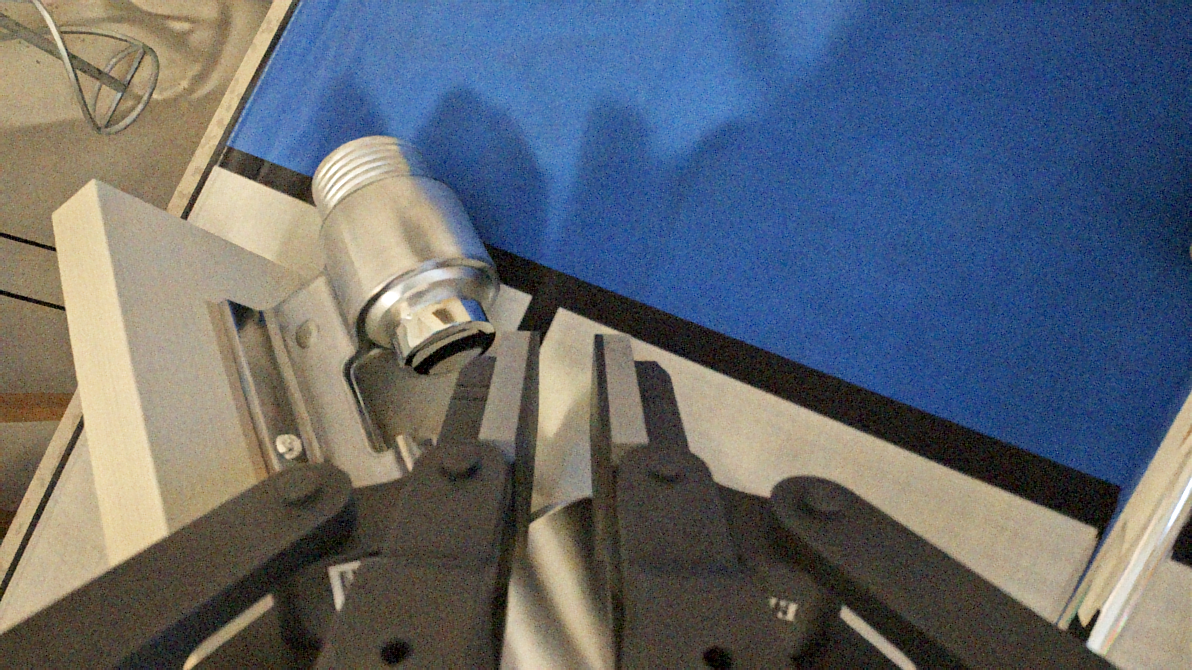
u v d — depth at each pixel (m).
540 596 0.097
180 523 0.100
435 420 0.153
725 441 0.126
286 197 0.192
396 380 0.160
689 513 0.074
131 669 0.055
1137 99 0.113
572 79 0.162
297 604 0.074
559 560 0.099
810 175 0.133
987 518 0.107
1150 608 0.096
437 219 0.131
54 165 0.783
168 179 0.906
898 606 0.062
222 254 0.154
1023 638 0.059
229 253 0.157
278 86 0.206
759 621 0.054
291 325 0.146
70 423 0.207
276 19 0.217
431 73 0.181
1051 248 0.113
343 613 0.054
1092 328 0.107
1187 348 0.102
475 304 0.131
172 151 0.897
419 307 0.126
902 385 0.117
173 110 0.879
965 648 0.058
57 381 0.875
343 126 0.190
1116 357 0.105
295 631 0.076
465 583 0.057
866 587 0.065
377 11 0.196
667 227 0.142
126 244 0.126
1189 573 0.095
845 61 0.135
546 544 0.100
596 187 0.151
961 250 0.118
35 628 0.056
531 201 0.157
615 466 0.089
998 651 0.058
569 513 0.103
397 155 0.143
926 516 0.110
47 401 0.805
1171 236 0.106
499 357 0.108
